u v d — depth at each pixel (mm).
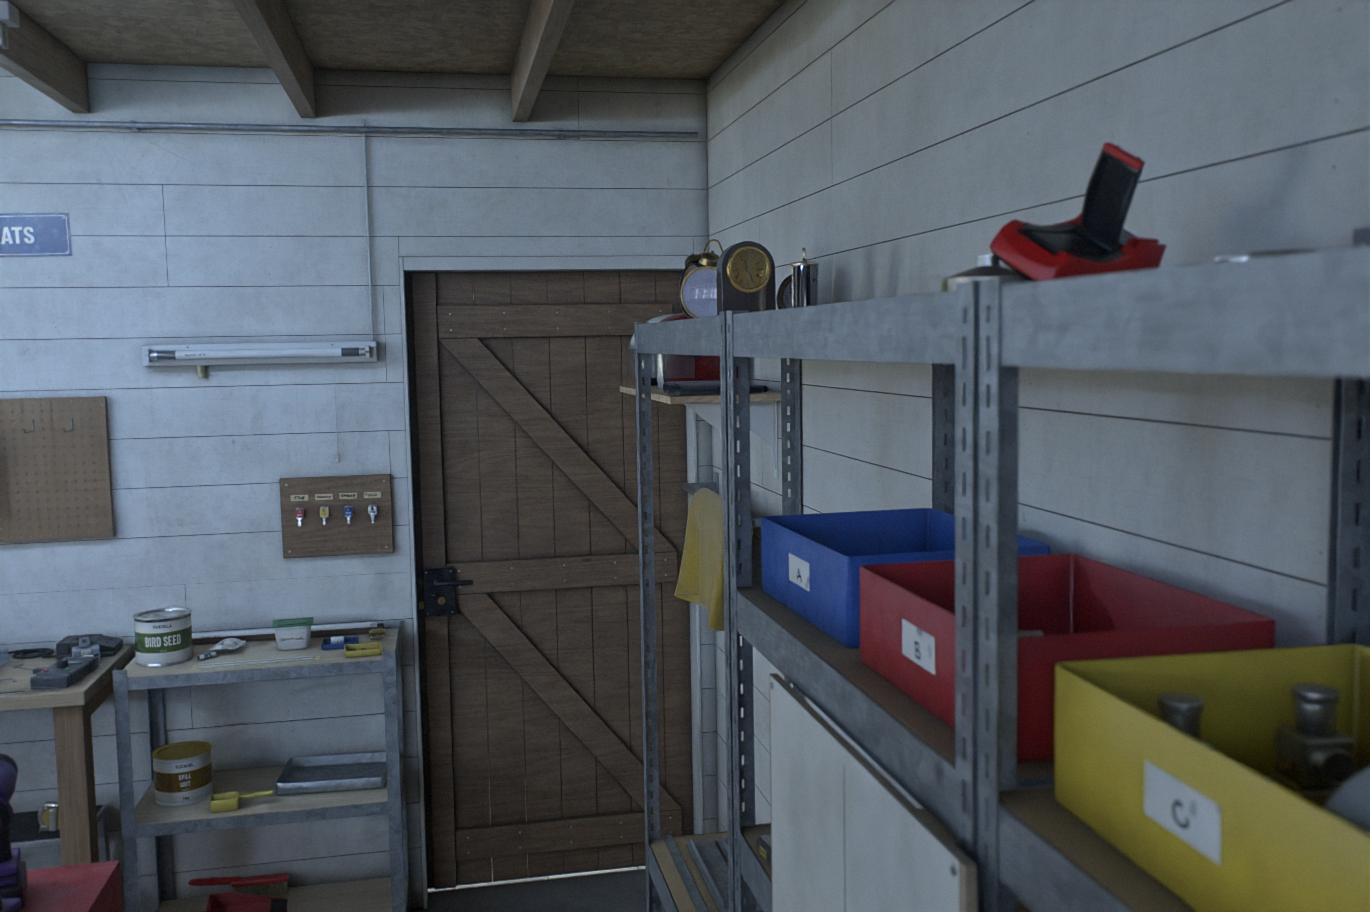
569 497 3850
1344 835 684
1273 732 1062
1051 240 1180
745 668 1964
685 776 4004
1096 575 1478
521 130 3581
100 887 2065
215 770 3606
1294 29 1204
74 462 3438
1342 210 1148
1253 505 1287
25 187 3375
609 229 3703
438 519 3755
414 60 3410
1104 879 883
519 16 2972
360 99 3529
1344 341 618
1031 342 940
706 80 3721
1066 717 1003
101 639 3426
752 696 1970
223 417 3527
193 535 3539
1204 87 1344
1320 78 1171
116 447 3477
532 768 3900
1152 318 781
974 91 1904
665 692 3966
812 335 1485
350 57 3363
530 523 3832
